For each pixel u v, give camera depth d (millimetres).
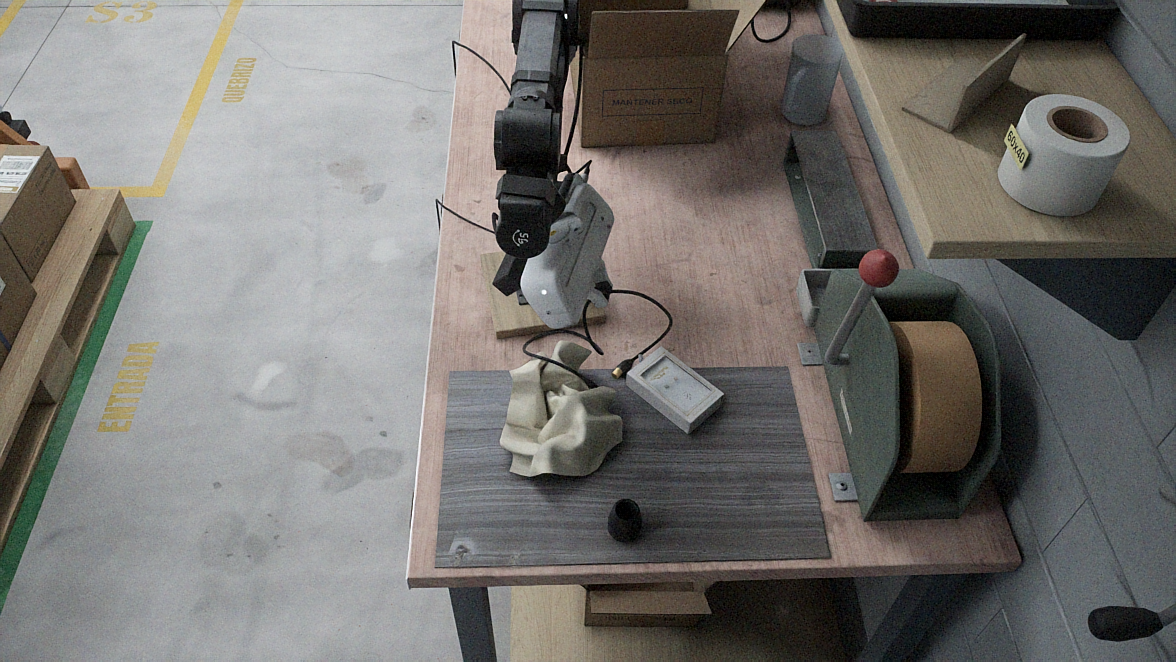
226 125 3066
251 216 2777
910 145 816
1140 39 895
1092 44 938
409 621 1963
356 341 2468
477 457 1200
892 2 901
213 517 2111
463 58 1805
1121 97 877
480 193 1544
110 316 2498
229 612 1963
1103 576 968
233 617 1956
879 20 915
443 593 2007
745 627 1788
